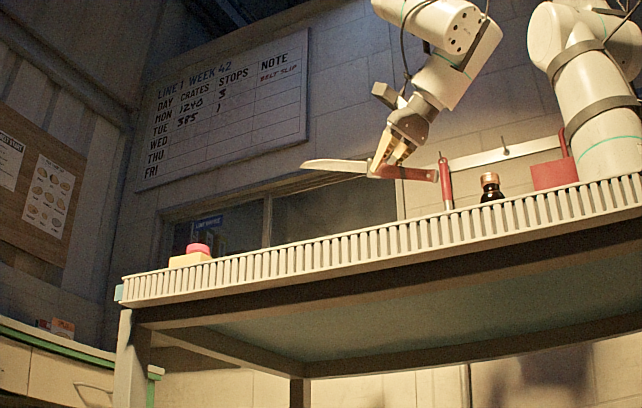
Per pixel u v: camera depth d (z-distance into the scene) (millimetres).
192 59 2604
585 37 773
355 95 2007
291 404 1236
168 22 3084
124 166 2553
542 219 554
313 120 2048
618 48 799
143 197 2325
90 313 2079
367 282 663
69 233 2054
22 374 1110
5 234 1751
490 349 1087
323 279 679
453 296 812
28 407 1661
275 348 1127
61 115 2206
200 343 945
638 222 538
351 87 2033
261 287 706
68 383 1236
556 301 864
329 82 2096
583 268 720
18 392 1082
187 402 1771
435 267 631
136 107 2617
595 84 734
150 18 2950
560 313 937
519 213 569
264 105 2184
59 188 2047
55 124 2165
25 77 2030
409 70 1941
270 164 2053
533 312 919
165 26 3049
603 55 758
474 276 612
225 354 1005
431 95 1000
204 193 2153
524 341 1061
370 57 2056
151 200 2290
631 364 1206
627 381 1193
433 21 903
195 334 939
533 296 830
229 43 2516
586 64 754
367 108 1954
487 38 966
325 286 687
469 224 592
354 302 692
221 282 716
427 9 910
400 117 991
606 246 546
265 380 1676
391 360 1176
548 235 568
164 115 2481
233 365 1753
